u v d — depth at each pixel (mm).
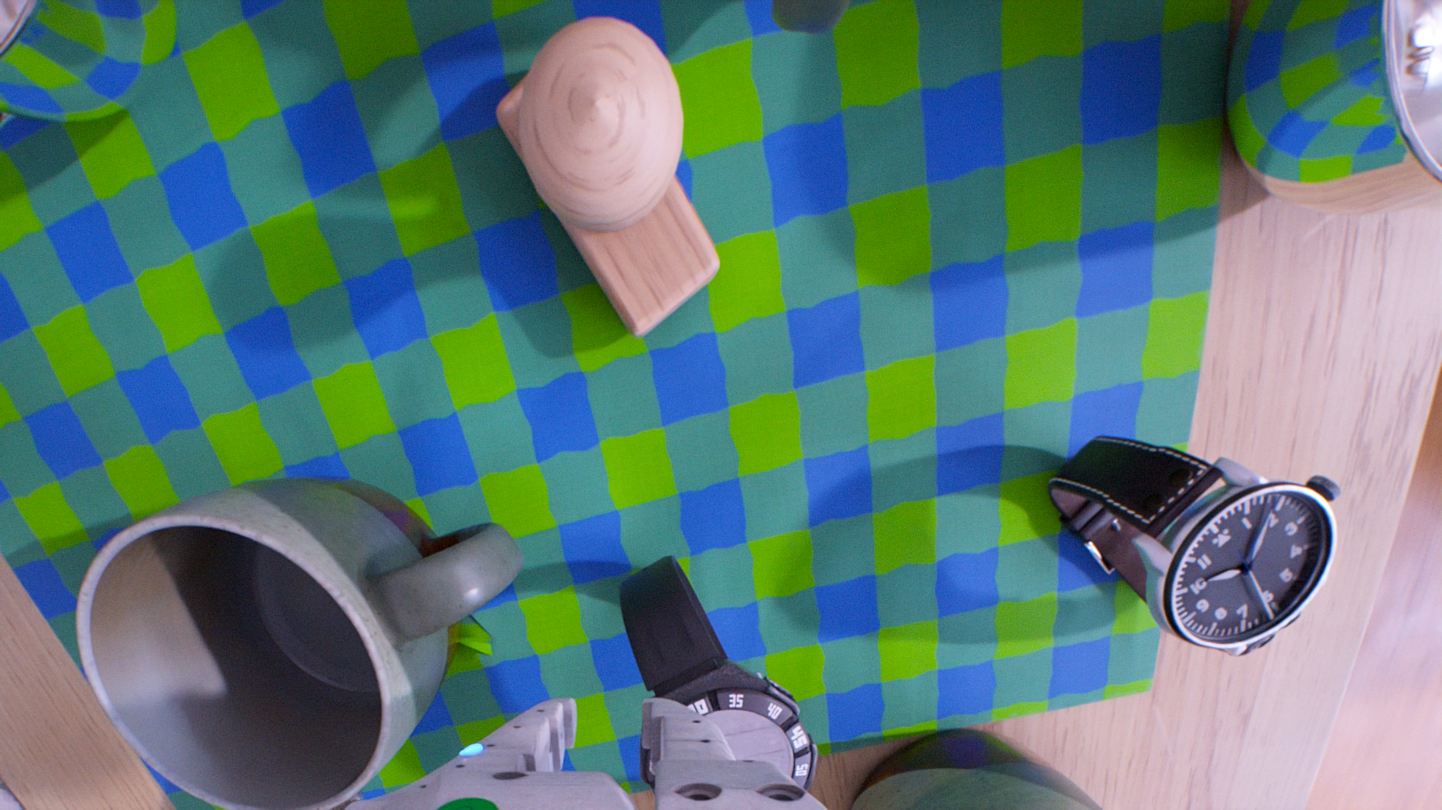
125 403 197
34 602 234
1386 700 1095
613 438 198
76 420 200
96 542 221
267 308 182
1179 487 151
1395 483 191
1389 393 178
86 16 114
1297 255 162
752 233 169
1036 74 147
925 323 178
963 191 161
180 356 189
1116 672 231
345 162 163
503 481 206
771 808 74
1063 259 167
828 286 174
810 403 190
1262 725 240
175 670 191
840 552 214
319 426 199
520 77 153
